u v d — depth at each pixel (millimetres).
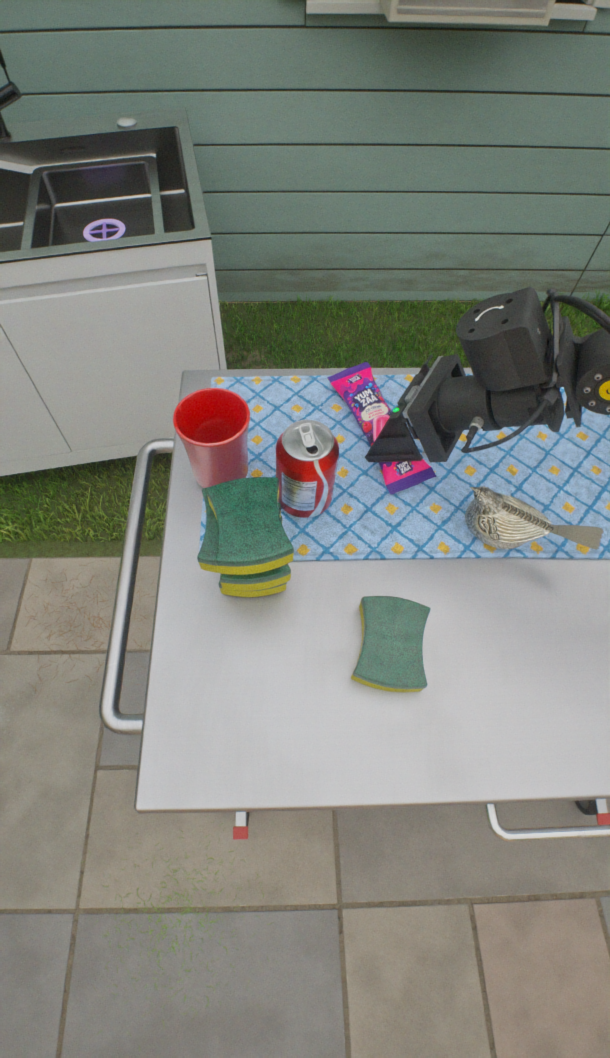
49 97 1526
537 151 1693
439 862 1172
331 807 453
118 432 1522
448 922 1113
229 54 1452
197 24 1390
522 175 1760
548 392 445
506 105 1576
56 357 1252
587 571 570
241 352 1999
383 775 464
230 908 1125
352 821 1214
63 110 1557
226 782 460
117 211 1389
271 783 460
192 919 1112
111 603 1488
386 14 1251
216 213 1855
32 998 1036
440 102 1568
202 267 1147
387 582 561
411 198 1824
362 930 1106
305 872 1159
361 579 563
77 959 1072
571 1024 1022
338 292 2156
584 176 1763
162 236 1067
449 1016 1031
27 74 1473
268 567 467
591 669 514
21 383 1298
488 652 522
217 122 1603
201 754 471
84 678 1379
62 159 1344
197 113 1579
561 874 1160
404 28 1409
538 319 432
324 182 1771
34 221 1209
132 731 539
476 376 470
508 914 1120
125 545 649
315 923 1111
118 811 1218
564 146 1680
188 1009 1033
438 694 501
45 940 1088
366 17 1386
